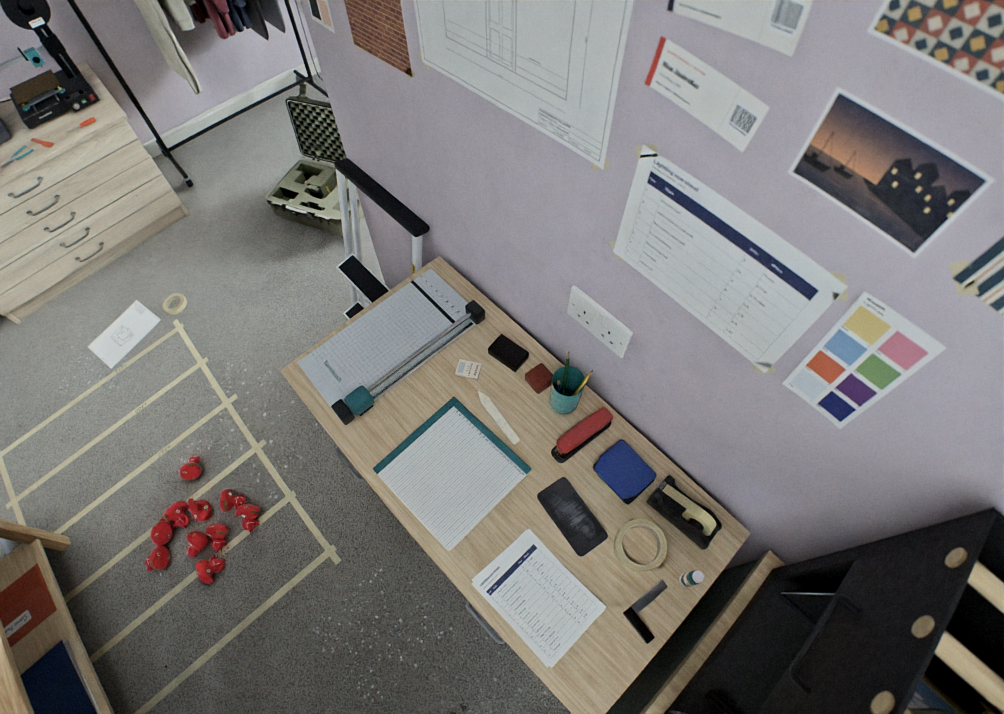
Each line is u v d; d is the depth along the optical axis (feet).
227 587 5.064
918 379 1.646
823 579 2.593
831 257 1.646
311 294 7.021
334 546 5.333
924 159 1.224
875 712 1.279
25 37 6.161
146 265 7.301
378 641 4.866
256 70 9.033
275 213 7.664
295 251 7.424
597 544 3.077
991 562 1.627
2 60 6.128
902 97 1.181
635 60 1.745
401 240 4.919
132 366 6.400
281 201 7.376
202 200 8.017
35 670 4.117
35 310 6.836
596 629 2.851
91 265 7.103
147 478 5.632
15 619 4.322
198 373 6.365
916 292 1.473
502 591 2.952
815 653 1.822
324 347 3.727
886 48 1.140
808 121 1.418
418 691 4.641
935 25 1.026
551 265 3.134
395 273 5.771
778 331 2.046
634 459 3.233
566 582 2.981
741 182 1.747
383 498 3.230
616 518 3.188
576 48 1.896
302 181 7.805
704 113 1.670
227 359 6.478
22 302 6.533
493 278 3.883
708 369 2.583
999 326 1.324
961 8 0.970
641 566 2.963
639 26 1.639
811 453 2.336
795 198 1.618
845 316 1.733
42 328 6.697
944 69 1.066
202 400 6.170
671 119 1.801
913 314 1.524
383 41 2.889
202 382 6.299
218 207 7.925
